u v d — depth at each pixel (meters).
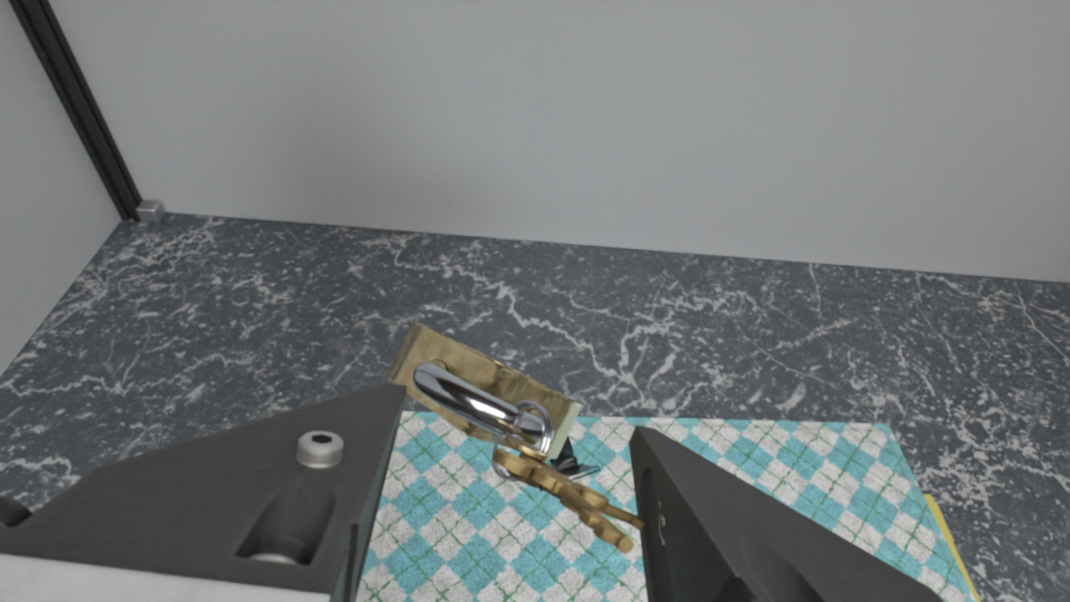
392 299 0.619
